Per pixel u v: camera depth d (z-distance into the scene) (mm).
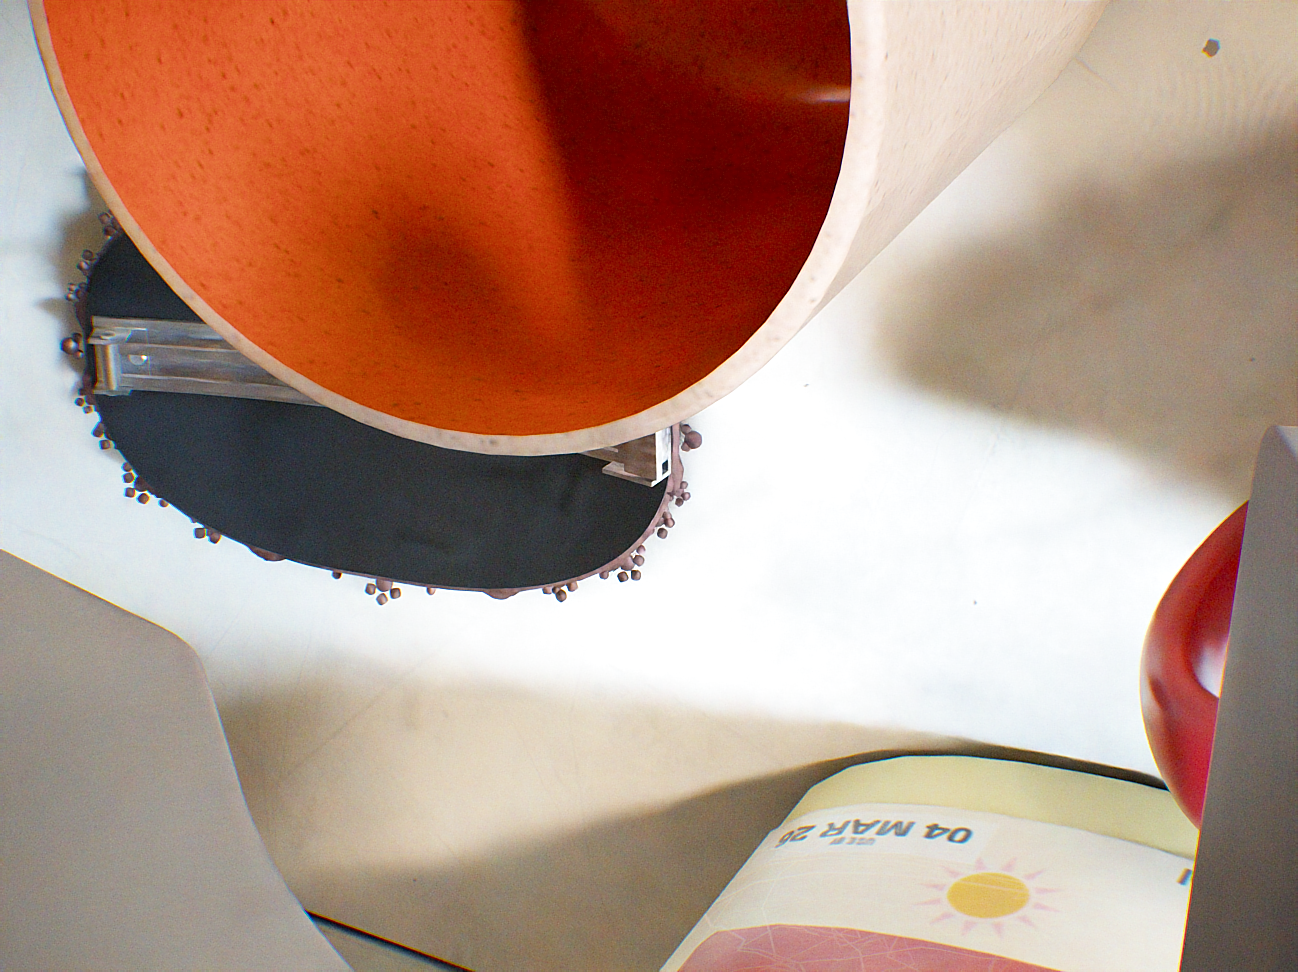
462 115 362
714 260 349
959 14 297
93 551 445
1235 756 179
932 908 371
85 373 422
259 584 436
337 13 355
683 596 411
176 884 120
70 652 140
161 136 326
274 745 446
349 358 323
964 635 397
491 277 342
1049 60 333
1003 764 398
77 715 134
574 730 425
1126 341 374
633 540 406
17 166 425
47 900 119
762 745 415
